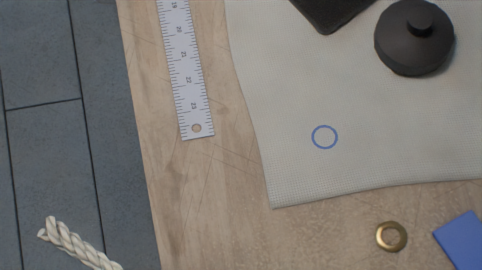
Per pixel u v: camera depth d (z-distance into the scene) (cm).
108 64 188.6
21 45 190.4
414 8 88.0
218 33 92.8
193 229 86.2
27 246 176.3
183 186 87.6
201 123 89.5
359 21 92.8
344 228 85.9
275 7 93.5
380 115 89.4
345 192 87.0
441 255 84.9
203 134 89.1
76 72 188.1
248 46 92.2
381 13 90.7
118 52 189.4
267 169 87.9
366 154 88.2
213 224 86.3
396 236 85.6
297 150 88.4
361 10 93.2
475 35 92.1
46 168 181.4
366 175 87.5
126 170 181.0
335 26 91.8
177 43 92.4
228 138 89.1
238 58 91.8
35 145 183.1
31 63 189.0
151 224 177.3
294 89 90.5
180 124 89.5
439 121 89.1
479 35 92.0
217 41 92.5
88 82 187.3
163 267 85.0
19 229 177.6
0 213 178.6
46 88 187.1
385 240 85.4
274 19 93.1
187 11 93.6
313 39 92.3
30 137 183.7
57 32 191.2
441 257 84.8
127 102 185.7
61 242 84.8
